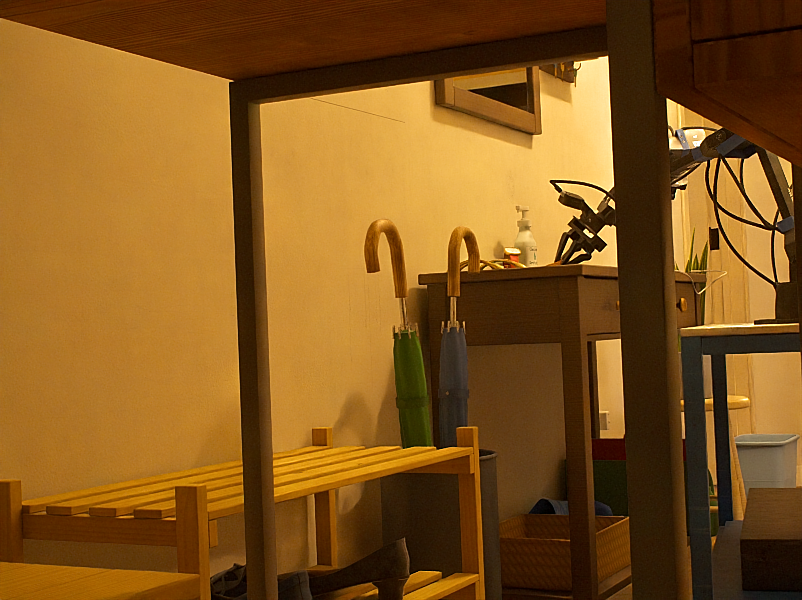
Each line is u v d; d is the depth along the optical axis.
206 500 1.404
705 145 2.680
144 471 1.798
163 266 1.859
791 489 3.189
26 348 1.606
